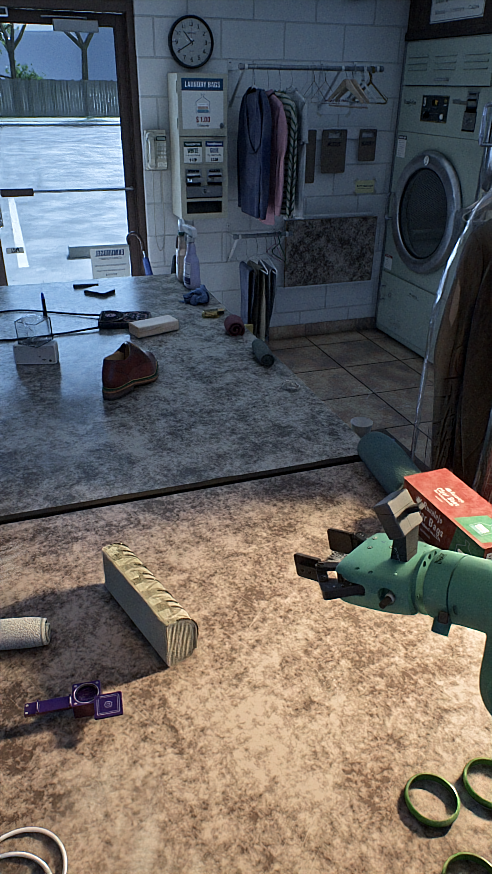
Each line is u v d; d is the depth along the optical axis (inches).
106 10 145.91
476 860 30.33
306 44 161.02
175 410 71.42
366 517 54.44
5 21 143.31
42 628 40.91
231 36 154.80
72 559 49.21
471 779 34.03
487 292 51.66
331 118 171.13
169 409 71.62
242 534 52.18
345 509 55.43
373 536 31.99
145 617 40.99
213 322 97.85
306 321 195.94
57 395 74.45
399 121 175.98
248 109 153.47
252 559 49.46
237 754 35.11
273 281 171.61
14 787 33.35
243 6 152.77
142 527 52.84
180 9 148.90
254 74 149.26
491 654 25.52
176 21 148.41
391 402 157.25
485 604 25.57
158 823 31.81
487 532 46.30
